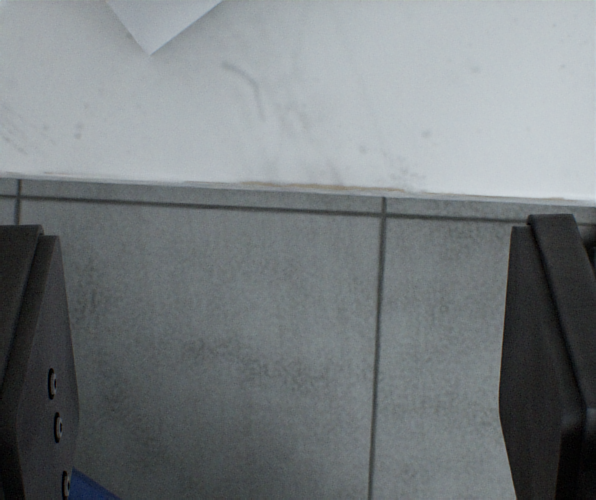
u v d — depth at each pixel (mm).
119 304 1238
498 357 1232
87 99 498
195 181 498
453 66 497
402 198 1236
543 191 495
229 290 1237
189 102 498
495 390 1232
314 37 498
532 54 496
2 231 176
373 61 497
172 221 1239
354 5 497
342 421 1234
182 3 462
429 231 1235
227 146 497
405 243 1235
